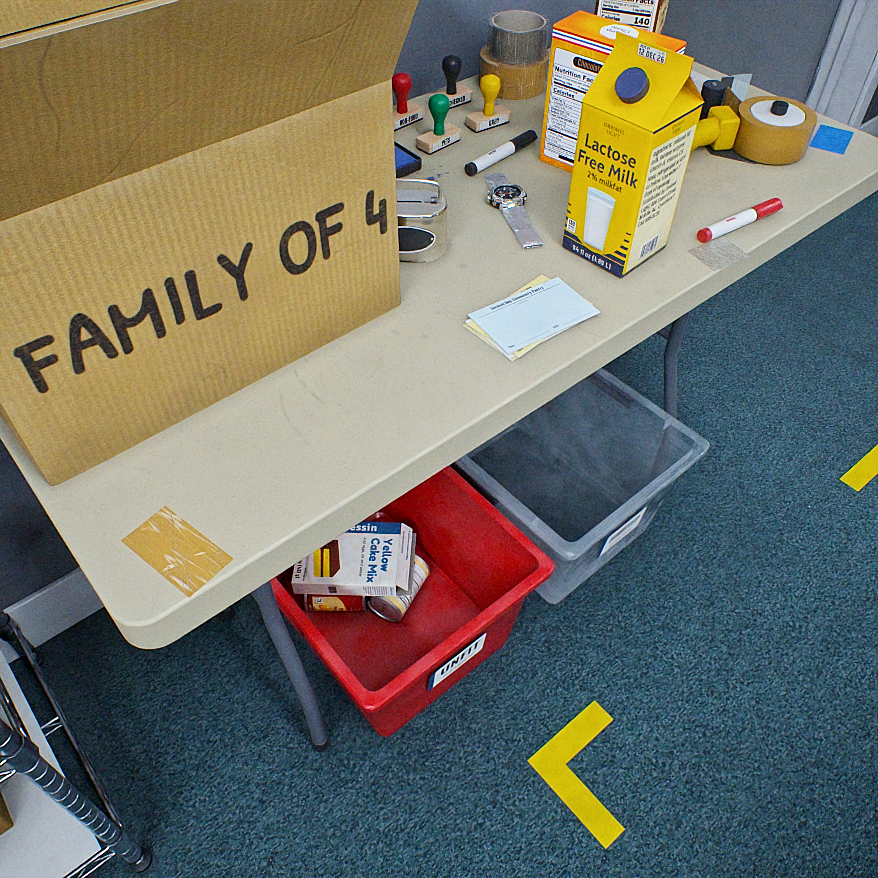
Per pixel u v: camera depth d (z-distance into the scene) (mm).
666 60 785
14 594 1357
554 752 1331
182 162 613
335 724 1362
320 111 669
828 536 1629
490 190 1027
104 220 597
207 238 668
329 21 575
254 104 609
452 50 1283
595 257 934
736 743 1344
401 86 1119
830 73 2415
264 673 1423
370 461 738
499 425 810
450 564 1517
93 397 685
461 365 826
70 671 1423
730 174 1083
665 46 928
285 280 753
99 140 538
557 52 989
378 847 1233
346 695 1396
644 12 1107
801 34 2401
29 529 1295
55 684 1407
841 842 1242
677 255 957
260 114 626
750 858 1226
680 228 996
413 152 1117
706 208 1026
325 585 1413
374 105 705
